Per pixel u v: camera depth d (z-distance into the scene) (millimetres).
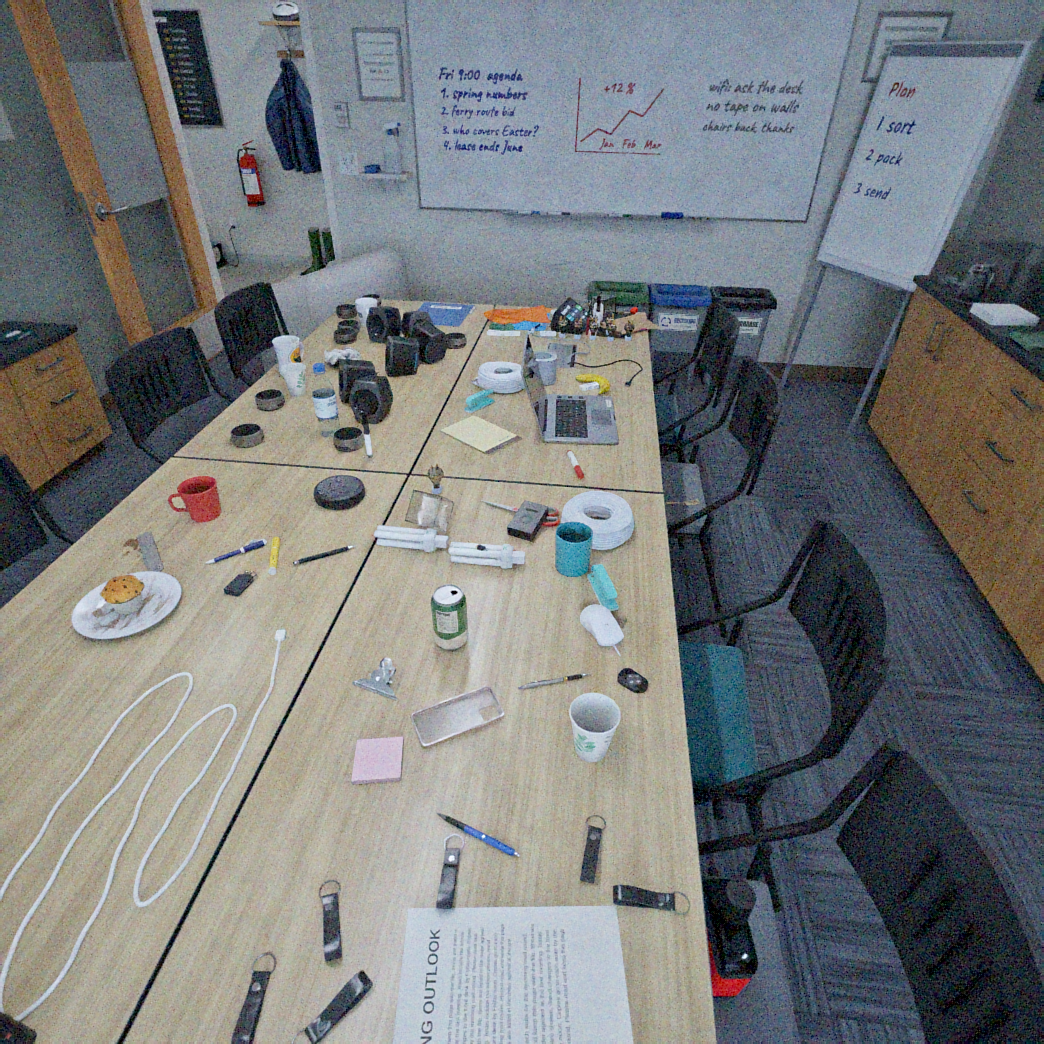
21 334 2854
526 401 2158
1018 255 2868
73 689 1166
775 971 1057
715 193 3630
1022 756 1931
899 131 3089
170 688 1170
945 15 3084
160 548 1499
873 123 3201
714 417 3732
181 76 5442
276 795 1004
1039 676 2048
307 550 1499
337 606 1348
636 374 2341
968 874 836
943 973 862
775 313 3977
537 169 3668
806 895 1603
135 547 1499
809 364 4132
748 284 3899
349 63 3496
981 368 2488
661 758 1064
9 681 1179
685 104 3408
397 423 2019
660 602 1369
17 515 1657
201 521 1579
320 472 1778
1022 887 1624
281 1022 769
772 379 2006
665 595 1387
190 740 1082
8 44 2918
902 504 3022
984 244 2855
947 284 2871
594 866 902
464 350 2524
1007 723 2027
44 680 1181
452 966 817
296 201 5914
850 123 3381
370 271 3367
